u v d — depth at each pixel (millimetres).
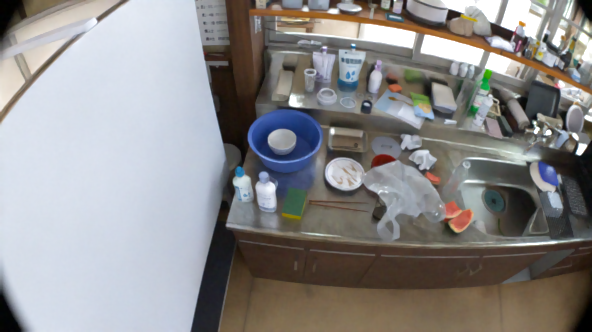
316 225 1076
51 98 305
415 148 1341
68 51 320
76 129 378
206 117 1017
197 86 896
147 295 631
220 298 1440
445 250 1116
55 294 306
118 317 486
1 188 216
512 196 1380
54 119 320
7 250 217
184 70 780
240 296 1662
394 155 1297
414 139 1321
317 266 1375
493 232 1237
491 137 1290
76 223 386
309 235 1047
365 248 1148
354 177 1202
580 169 1209
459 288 1664
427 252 1141
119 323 485
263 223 1076
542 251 1117
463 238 1028
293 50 1432
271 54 1439
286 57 1445
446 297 1631
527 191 1391
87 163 417
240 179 1022
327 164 1265
